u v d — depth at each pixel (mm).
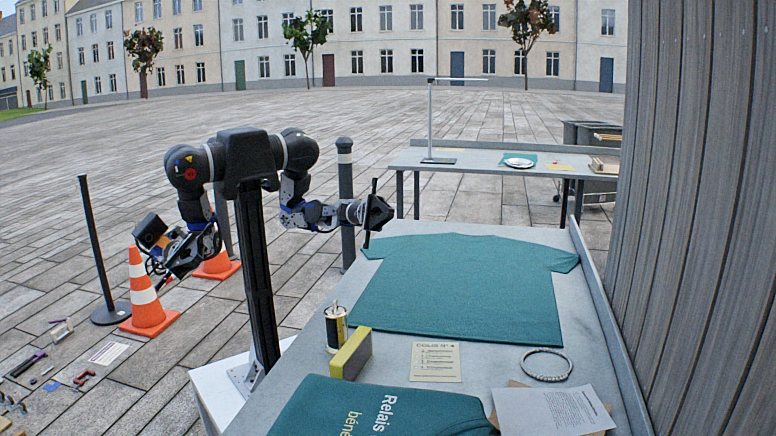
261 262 1233
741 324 436
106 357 2194
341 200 1216
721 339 481
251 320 1310
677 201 675
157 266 945
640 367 782
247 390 1317
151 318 2471
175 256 857
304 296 2938
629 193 977
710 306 525
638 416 706
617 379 875
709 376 497
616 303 1014
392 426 713
